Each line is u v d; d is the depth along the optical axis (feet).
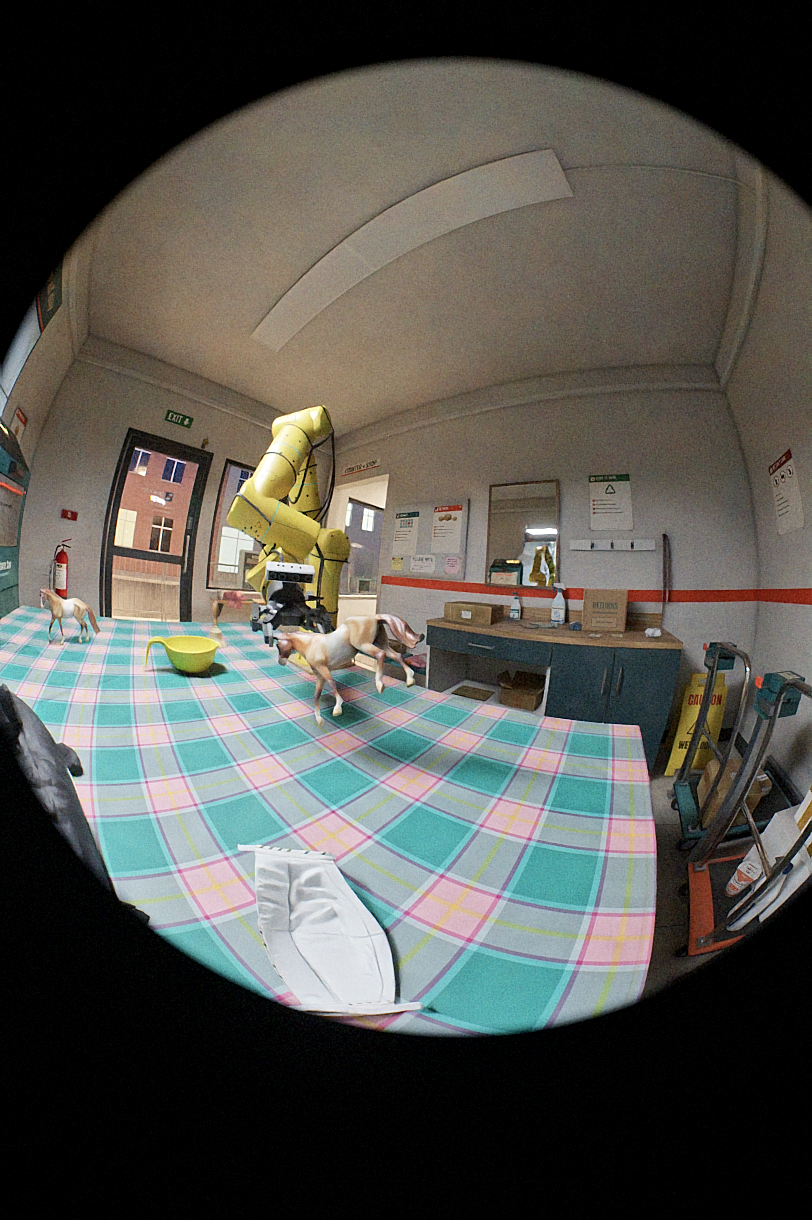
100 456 3.079
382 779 1.020
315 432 2.291
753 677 3.266
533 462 6.827
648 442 5.405
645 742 3.173
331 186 1.508
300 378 7.083
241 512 1.500
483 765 1.214
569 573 6.065
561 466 6.452
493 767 1.195
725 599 4.154
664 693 3.220
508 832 0.707
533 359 6.323
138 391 3.762
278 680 1.921
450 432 8.256
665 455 5.177
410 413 9.272
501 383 7.557
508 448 7.223
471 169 1.444
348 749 1.226
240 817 0.494
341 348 6.017
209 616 6.692
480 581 7.128
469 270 3.758
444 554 7.650
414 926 0.253
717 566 4.352
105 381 2.507
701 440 4.702
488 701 5.467
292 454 1.947
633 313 3.976
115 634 1.322
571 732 1.534
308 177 1.162
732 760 1.865
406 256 3.393
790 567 2.556
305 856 0.376
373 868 0.476
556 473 6.497
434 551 7.808
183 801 0.397
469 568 7.331
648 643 3.496
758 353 2.302
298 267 3.177
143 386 3.871
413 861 0.540
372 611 13.558
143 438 4.444
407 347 6.177
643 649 3.539
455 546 7.501
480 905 0.350
